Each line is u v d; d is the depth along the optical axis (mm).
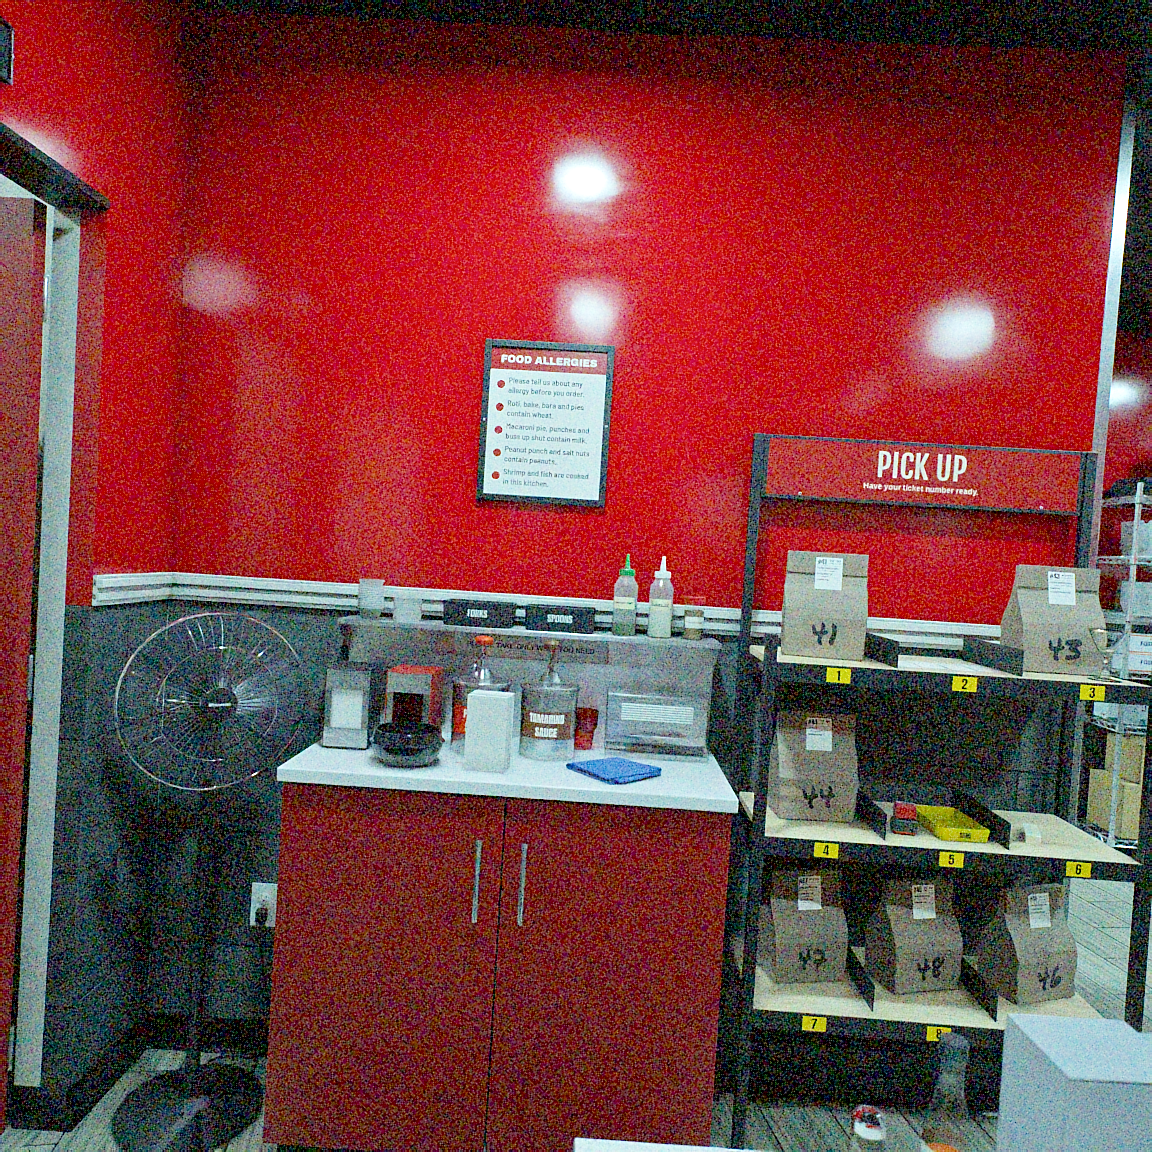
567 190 2192
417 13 2161
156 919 2278
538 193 2194
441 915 1789
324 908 1795
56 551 1911
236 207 2216
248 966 2275
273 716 2046
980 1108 2227
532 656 2201
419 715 2078
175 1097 2028
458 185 2199
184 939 2278
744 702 2162
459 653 2206
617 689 2155
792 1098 2229
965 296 2172
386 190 2204
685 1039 1783
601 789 1763
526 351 2198
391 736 1805
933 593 2196
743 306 2188
